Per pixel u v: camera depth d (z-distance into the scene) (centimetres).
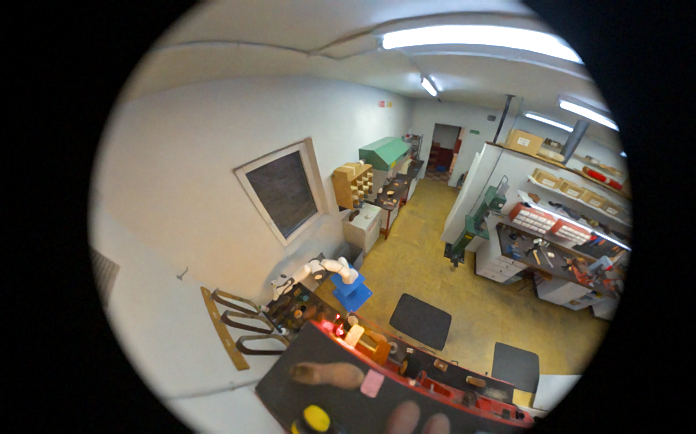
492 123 270.0
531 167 117.8
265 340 78.7
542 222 127.2
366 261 258.1
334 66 74.0
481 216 183.6
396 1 18.4
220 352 37.7
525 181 131.1
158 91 24.9
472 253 247.6
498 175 150.8
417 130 400.7
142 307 20.1
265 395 30.0
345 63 70.2
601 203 61.9
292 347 45.4
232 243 88.5
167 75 20.8
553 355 82.8
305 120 107.3
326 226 194.1
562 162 97.4
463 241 220.9
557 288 117.6
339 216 215.5
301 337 48.7
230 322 55.2
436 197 403.5
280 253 135.6
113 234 20.8
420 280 221.0
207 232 70.4
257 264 113.6
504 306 161.4
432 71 81.1
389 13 23.8
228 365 34.9
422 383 60.5
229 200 78.9
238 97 58.6
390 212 238.8
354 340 76.8
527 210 135.3
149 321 19.5
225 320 54.0
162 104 29.2
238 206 85.9
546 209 111.2
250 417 20.3
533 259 132.3
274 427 21.6
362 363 41.3
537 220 131.1
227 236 83.8
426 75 94.5
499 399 48.5
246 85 58.6
